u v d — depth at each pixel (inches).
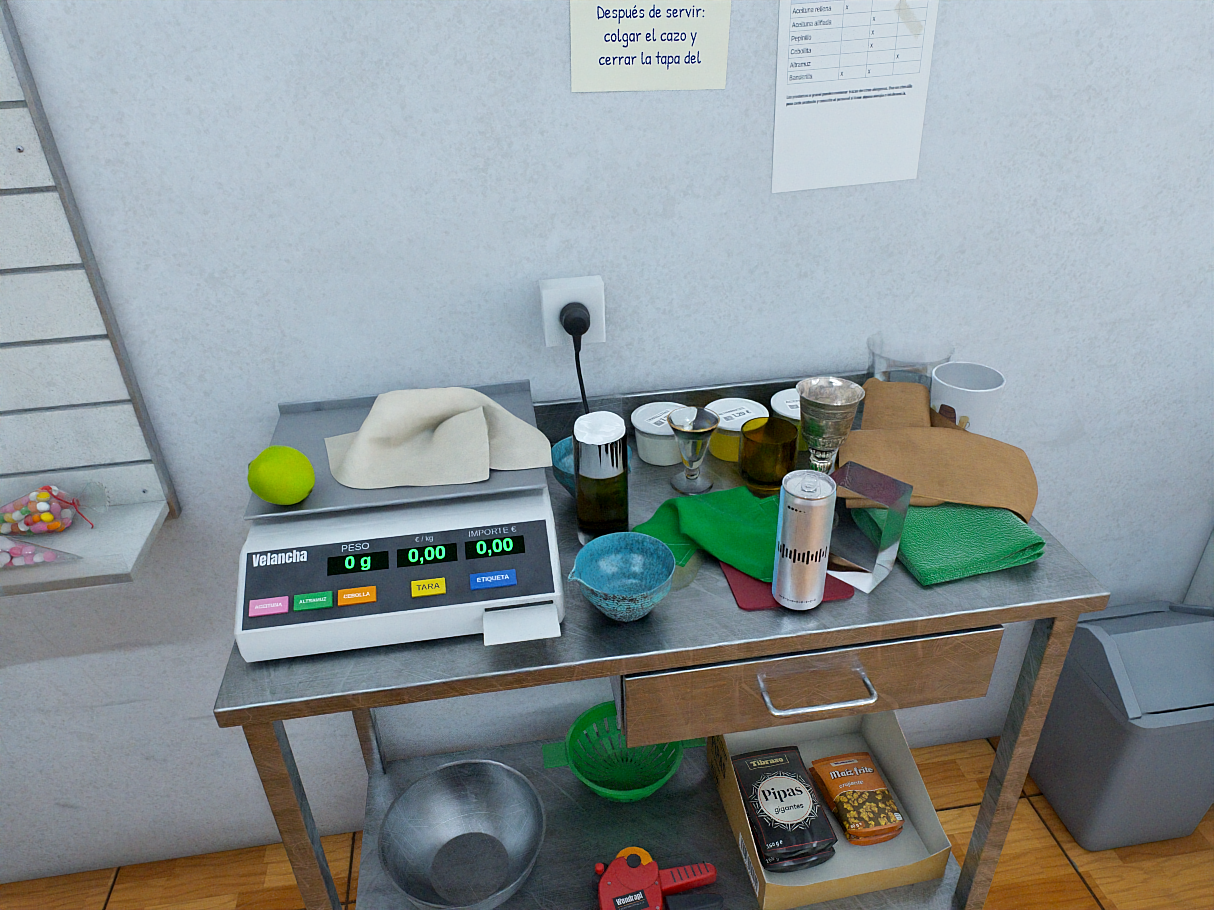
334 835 67.90
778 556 37.35
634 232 46.95
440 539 38.05
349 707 35.43
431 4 40.08
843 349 52.54
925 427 43.96
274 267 45.09
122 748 60.21
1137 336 55.20
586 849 56.42
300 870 41.23
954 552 40.73
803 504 35.12
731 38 42.71
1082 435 58.63
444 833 57.28
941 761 71.92
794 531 35.95
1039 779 68.87
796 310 50.75
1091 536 63.55
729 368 52.05
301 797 39.55
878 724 60.48
